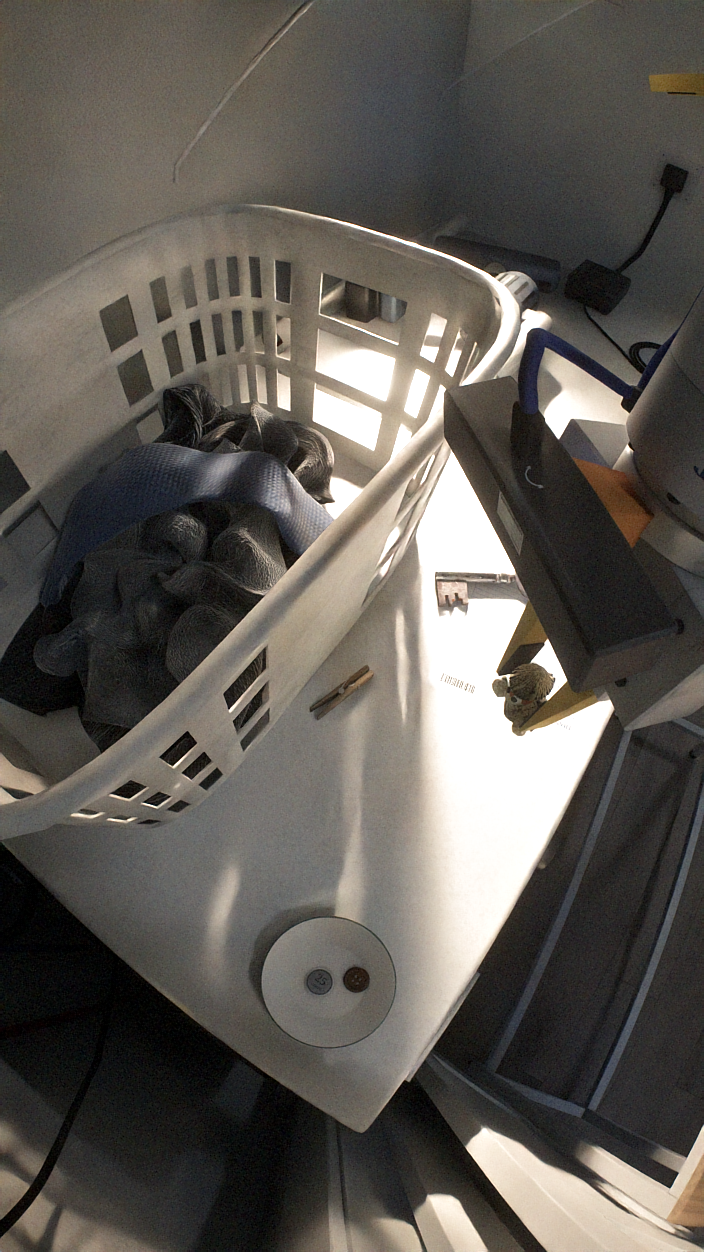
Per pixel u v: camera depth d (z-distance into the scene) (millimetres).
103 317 812
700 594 185
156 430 742
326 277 1241
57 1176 377
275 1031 411
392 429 646
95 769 238
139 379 959
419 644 590
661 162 1025
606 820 1441
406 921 459
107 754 243
